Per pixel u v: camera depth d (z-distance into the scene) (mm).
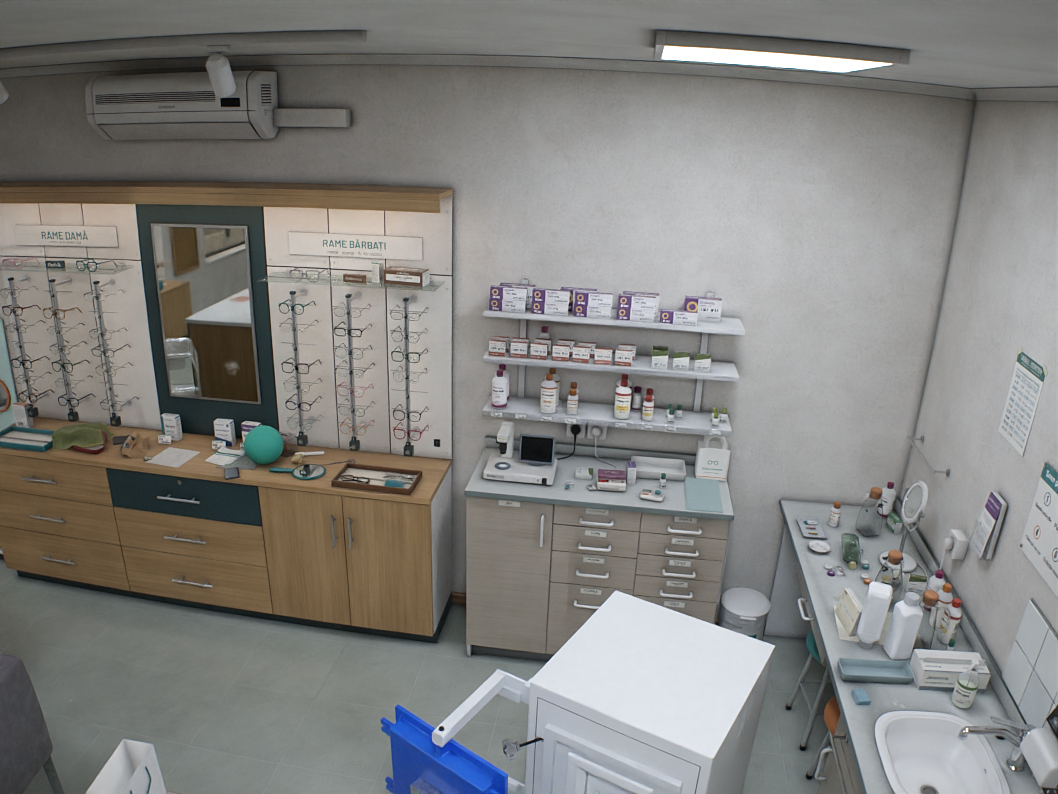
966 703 2299
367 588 3608
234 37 2098
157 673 3409
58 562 3842
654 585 3377
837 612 2781
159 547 3701
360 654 3643
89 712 3134
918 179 3059
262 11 1589
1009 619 2377
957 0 998
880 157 3052
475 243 3403
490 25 1880
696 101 3078
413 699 3378
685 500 3293
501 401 3453
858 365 3364
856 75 2891
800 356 3386
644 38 2052
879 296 3248
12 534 3827
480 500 3341
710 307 3262
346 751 3068
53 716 3085
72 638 3578
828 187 3123
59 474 3638
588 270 3380
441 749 2160
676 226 3264
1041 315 2348
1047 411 2272
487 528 3385
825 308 3298
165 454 3674
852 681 2442
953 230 3108
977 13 1082
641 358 3435
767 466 3585
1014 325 2534
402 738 2235
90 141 3459
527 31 2010
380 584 3589
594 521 3305
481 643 3609
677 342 3439
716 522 3232
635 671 2313
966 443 2863
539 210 3317
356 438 3654
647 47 2354
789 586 3767
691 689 2242
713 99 3066
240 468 3573
